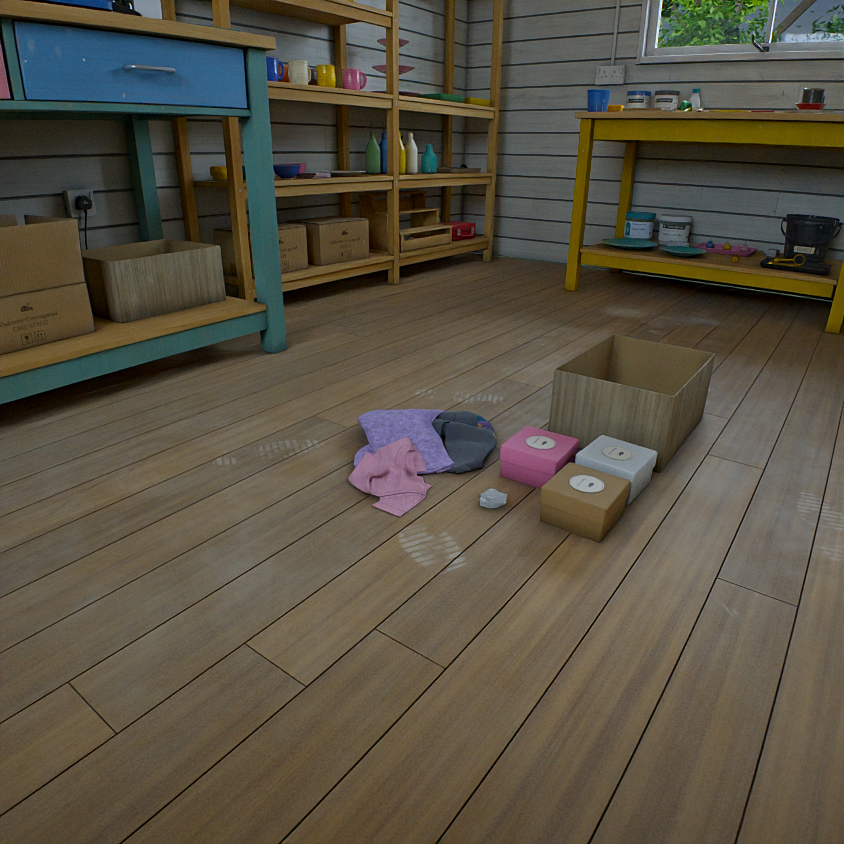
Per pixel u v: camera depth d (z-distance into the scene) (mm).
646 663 768
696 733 670
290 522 1059
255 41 1564
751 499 1149
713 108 2826
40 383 1386
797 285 2298
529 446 1189
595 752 650
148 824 567
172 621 829
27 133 1814
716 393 1655
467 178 3205
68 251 1459
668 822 575
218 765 630
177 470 1224
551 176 3418
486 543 1009
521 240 3661
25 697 700
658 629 825
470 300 2646
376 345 2022
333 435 1384
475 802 598
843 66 2465
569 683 739
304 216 2815
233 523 1053
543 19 3150
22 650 768
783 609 859
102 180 2041
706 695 720
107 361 1508
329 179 2424
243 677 742
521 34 3247
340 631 819
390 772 628
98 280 1658
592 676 749
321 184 2407
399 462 1214
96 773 614
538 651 788
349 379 1721
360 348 1989
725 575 932
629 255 2652
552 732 674
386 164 2978
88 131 1959
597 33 3017
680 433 1304
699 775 622
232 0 2162
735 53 2667
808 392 1673
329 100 2326
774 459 1295
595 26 3010
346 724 682
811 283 2267
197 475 1206
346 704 708
